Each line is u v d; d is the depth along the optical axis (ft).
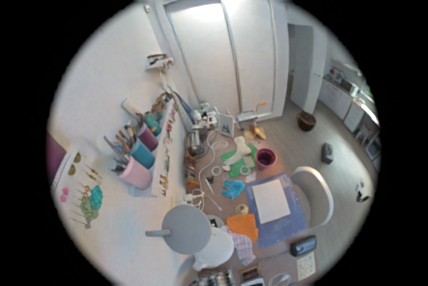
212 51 3.403
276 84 4.672
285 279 0.709
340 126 4.796
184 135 3.900
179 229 0.764
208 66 3.927
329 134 4.791
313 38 2.254
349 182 2.638
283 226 1.505
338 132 4.596
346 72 2.887
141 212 0.995
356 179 2.425
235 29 2.564
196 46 3.128
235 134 3.265
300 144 5.073
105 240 0.384
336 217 2.151
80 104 0.433
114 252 0.386
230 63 3.922
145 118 1.297
